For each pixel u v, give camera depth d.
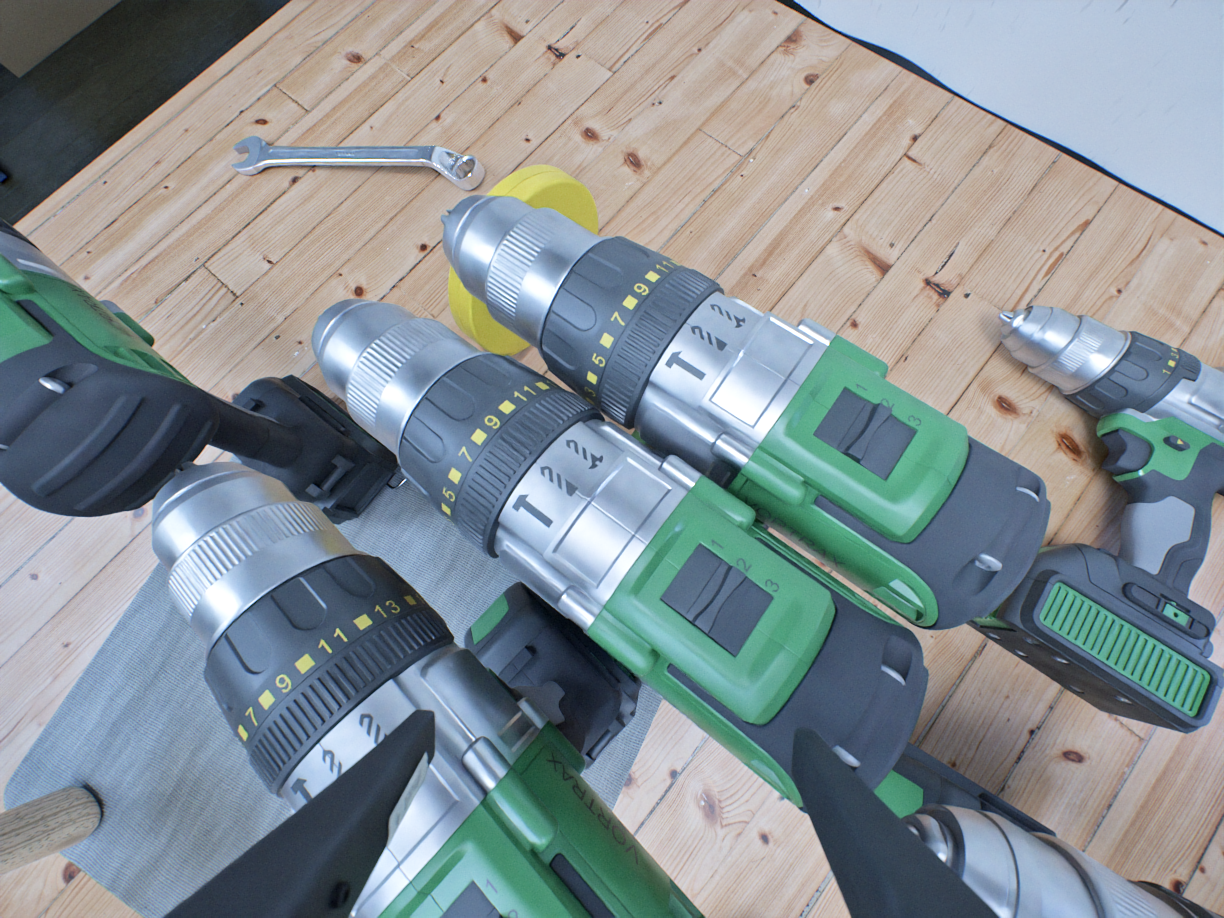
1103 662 0.259
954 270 0.388
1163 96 0.351
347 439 0.316
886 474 0.127
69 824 0.301
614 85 0.451
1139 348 0.308
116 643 0.348
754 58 0.450
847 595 0.127
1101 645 0.264
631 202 0.419
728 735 0.120
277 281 0.419
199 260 0.428
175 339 0.410
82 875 0.317
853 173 0.415
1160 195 0.392
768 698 0.109
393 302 0.408
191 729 0.331
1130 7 0.328
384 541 0.356
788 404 0.130
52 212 0.449
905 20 0.420
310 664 0.121
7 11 1.430
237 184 0.446
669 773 0.314
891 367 0.372
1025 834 0.125
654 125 0.438
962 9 0.388
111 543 0.370
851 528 0.133
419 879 0.105
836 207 0.408
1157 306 0.372
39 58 1.526
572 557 0.122
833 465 0.127
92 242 0.439
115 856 0.315
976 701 0.314
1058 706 0.311
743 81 0.444
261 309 0.413
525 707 0.155
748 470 0.134
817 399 0.132
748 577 0.118
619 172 0.427
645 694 0.322
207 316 0.414
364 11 0.490
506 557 0.136
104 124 1.457
